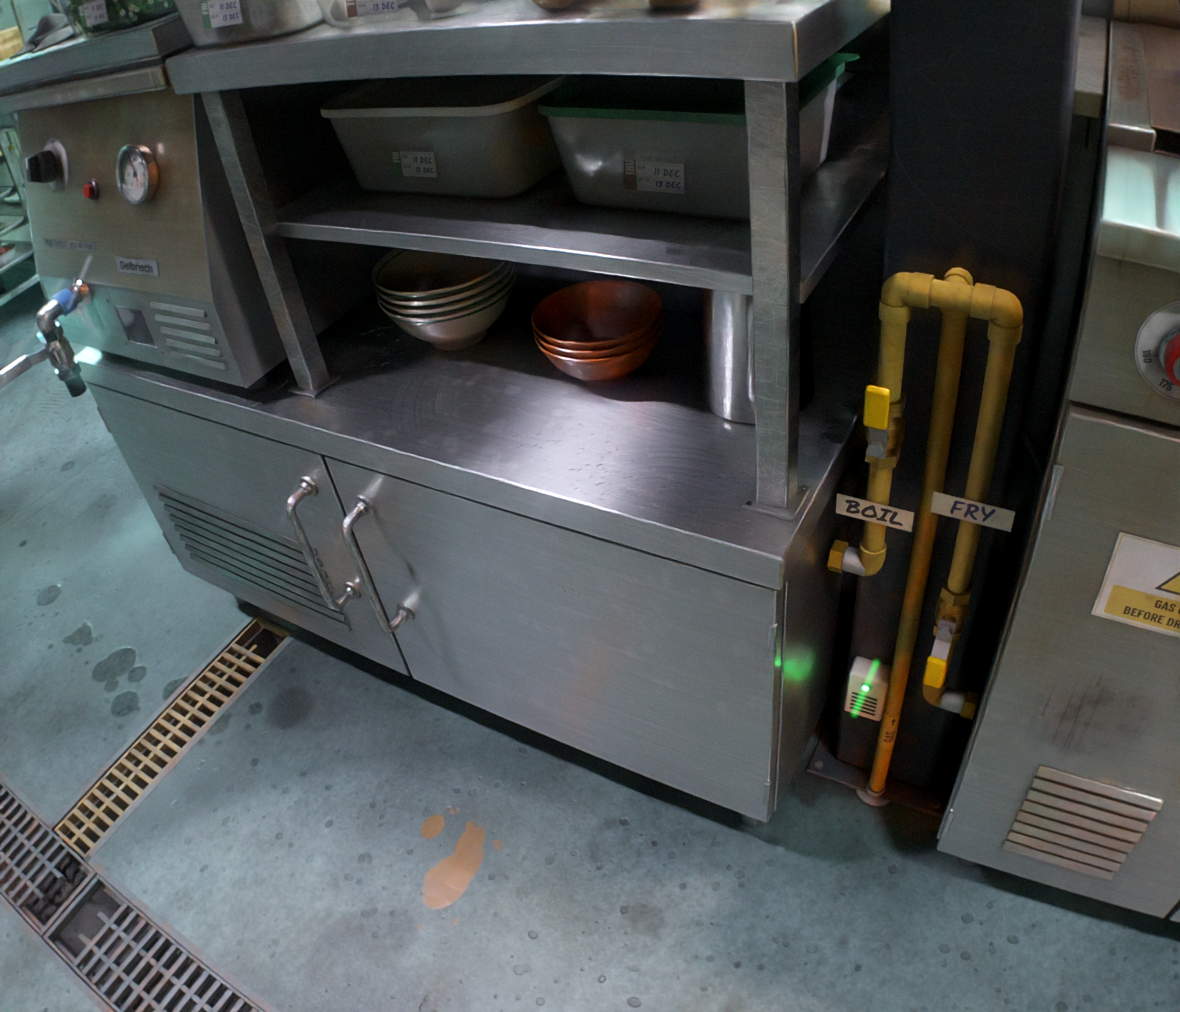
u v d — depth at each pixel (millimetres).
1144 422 550
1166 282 481
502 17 601
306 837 1203
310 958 1056
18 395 2420
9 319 2934
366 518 1041
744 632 818
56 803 1274
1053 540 635
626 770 1240
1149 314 500
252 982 1031
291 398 1027
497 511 895
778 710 905
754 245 624
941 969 950
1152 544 589
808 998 953
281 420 998
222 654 1504
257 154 862
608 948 1037
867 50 1140
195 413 1103
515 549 922
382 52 648
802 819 1143
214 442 1131
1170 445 537
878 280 1078
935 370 759
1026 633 704
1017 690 748
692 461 842
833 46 560
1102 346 531
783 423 712
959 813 900
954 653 957
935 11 570
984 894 1015
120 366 1169
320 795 1258
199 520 1316
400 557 1058
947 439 766
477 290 976
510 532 907
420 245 827
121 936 1089
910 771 1128
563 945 1047
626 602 881
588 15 564
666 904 1075
